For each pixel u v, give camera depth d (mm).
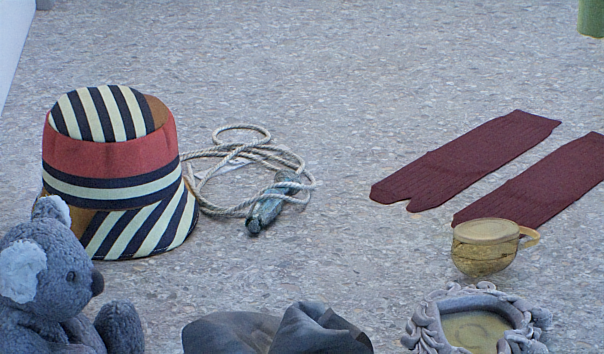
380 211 2093
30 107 2382
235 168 2200
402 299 1894
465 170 2191
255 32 2662
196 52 2581
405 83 2474
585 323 1849
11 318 1647
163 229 1991
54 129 1965
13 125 2324
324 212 2089
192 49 2592
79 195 1959
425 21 2713
